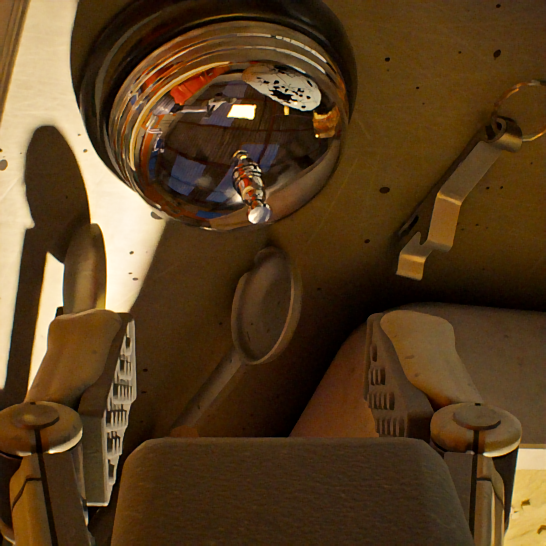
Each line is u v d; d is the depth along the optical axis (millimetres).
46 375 159
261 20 313
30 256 382
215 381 424
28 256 382
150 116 308
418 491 73
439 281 439
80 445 145
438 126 381
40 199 365
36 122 343
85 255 357
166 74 307
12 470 141
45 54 326
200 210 326
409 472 75
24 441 139
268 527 69
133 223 382
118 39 316
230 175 316
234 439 80
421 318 178
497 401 387
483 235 426
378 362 175
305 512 70
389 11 342
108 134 330
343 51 331
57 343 170
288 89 307
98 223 379
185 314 421
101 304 353
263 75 304
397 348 169
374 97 366
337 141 325
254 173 313
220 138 308
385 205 403
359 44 349
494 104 371
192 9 309
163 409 459
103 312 177
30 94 335
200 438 80
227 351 441
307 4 321
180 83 304
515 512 502
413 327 174
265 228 398
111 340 170
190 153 310
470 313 431
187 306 418
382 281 432
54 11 316
